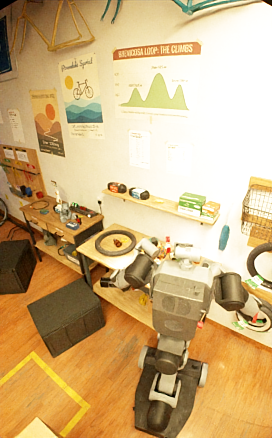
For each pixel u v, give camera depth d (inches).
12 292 104.50
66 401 65.77
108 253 75.58
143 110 63.80
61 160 98.04
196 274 39.27
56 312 76.92
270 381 68.13
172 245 80.88
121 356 79.20
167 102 58.53
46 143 98.83
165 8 46.60
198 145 59.31
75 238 87.83
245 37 41.15
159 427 50.12
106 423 60.50
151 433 54.67
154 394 56.95
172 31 48.76
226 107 50.74
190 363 68.47
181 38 48.52
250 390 66.48
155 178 72.69
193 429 58.25
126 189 78.31
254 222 56.58
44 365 75.90
